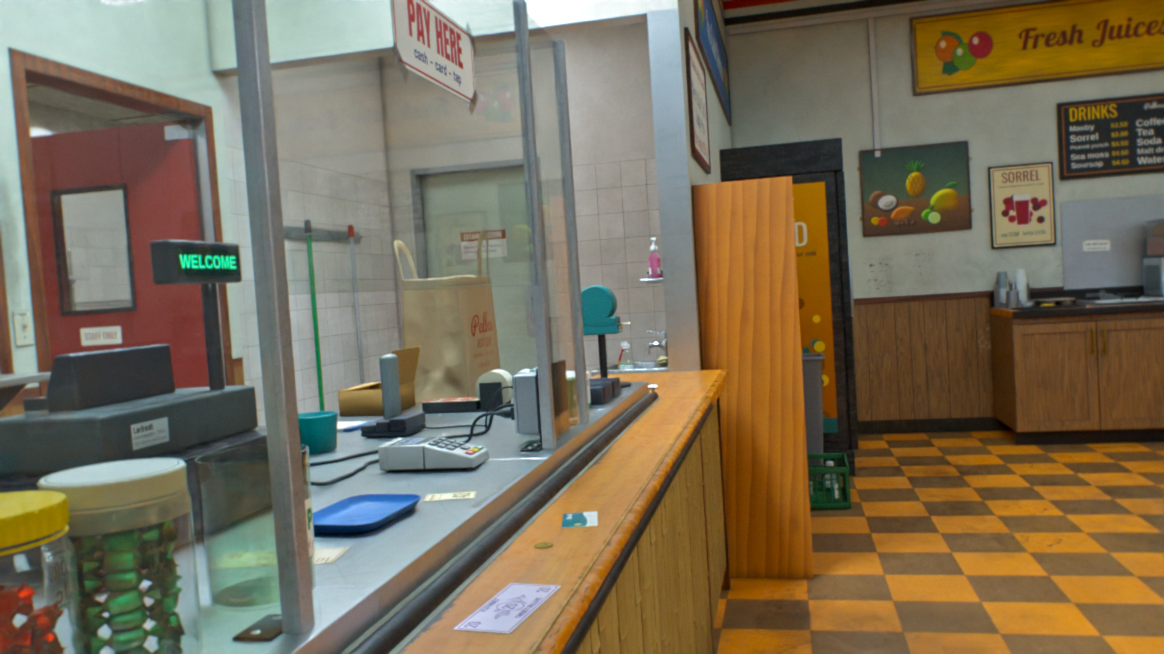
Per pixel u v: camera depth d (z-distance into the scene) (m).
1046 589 3.410
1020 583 3.491
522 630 0.960
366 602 0.931
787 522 3.708
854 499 4.944
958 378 6.735
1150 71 6.343
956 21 6.586
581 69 5.503
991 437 6.443
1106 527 4.137
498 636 0.947
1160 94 6.321
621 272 5.521
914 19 6.643
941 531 4.243
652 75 3.623
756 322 3.690
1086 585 3.425
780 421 3.691
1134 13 6.333
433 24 1.254
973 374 6.710
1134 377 5.870
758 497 3.728
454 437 1.929
